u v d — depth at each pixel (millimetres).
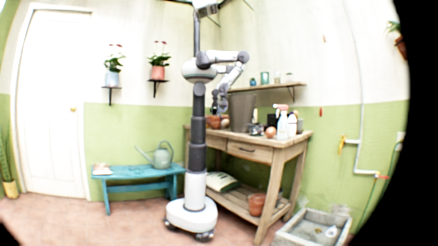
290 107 1276
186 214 985
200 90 1122
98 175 1159
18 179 906
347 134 759
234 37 1984
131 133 1596
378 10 459
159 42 1813
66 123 1341
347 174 671
